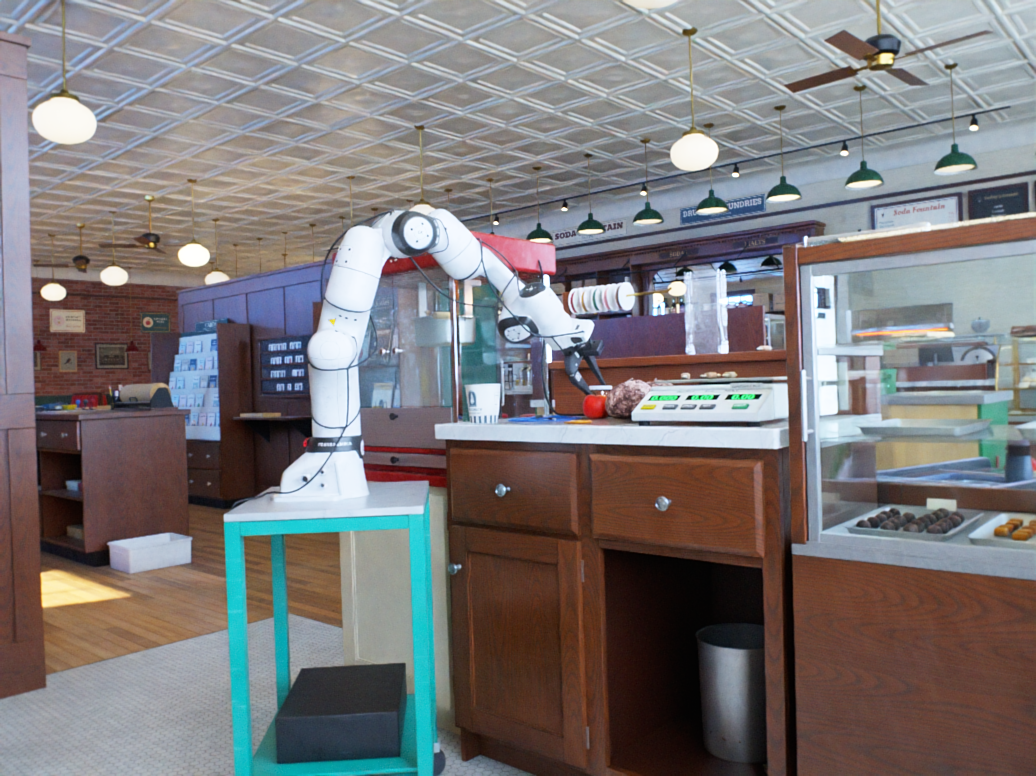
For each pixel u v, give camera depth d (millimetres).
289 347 7067
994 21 6148
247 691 1726
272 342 7237
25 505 2891
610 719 1983
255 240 14416
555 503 1986
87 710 2702
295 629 3575
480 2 5631
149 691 2867
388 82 7106
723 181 10970
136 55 6263
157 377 8159
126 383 17371
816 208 10246
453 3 5658
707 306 11093
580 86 7313
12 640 2856
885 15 5978
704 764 1923
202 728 2539
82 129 4938
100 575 4745
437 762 2184
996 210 8911
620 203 12081
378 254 1947
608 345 4703
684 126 8620
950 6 5880
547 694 2027
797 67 7021
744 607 2290
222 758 2326
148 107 7488
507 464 2085
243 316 7580
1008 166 8859
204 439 7480
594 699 1947
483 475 2141
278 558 2149
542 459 2010
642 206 11907
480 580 2169
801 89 5655
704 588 2327
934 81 7428
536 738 2042
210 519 6729
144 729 2539
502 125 8384
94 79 6756
